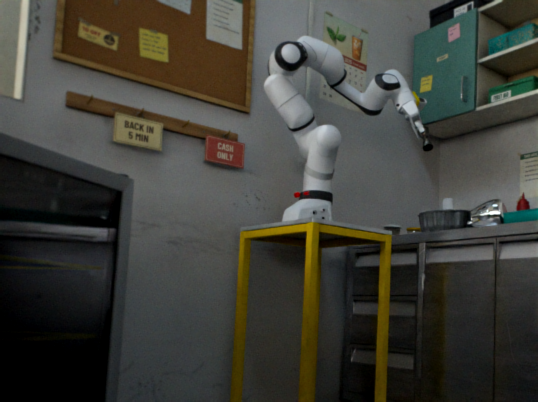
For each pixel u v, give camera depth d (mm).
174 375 2148
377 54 2880
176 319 2161
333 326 2634
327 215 2231
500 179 2846
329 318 2621
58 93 1936
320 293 2593
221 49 2312
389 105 2920
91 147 1994
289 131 2520
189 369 2186
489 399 2030
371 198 2816
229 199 2320
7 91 3067
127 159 2069
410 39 3039
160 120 2135
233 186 2334
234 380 2233
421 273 2317
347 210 2714
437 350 2222
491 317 2052
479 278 2104
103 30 2024
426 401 2242
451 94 2784
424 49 2945
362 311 2568
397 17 2982
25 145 1226
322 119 2640
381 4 2912
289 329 2479
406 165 2982
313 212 2195
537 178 2691
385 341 2205
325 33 2670
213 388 2245
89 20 1997
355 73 2778
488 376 2040
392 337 2408
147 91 2126
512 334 1983
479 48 2720
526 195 2726
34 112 1888
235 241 2330
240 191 2353
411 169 3005
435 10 2952
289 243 2423
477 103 2695
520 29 2578
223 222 2299
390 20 2949
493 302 2051
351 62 2765
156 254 2122
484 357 2060
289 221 2076
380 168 2863
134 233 2074
